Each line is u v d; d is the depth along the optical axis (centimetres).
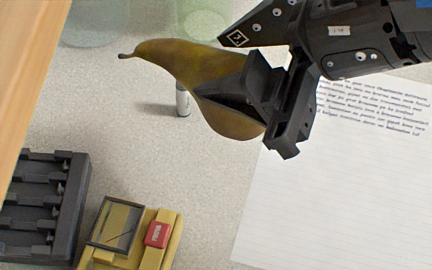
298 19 37.4
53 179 57.5
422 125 64.7
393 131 64.2
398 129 64.4
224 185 60.5
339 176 61.2
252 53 37.9
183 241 57.2
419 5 31.9
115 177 60.9
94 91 66.7
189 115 65.1
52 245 53.9
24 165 59.5
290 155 36.3
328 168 61.7
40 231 55.4
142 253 54.7
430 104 66.2
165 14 73.1
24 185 58.3
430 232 57.9
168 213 56.1
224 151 62.7
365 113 65.4
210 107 45.2
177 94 62.1
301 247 57.0
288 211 59.0
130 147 62.8
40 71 22.1
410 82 67.9
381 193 60.2
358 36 35.8
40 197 57.6
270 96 37.1
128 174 61.1
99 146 62.8
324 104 66.0
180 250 56.7
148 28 71.9
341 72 38.1
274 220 58.4
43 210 56.9
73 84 67.2
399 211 59.1
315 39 37.4
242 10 73.6
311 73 38.4
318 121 64.8
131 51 69.9
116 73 68.1
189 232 57.7
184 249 56.8
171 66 48.8
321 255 56.5
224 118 44.8
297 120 36.5
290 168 61.6
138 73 68.1
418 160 62.3
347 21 36.0
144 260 53.6
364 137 63.8
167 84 67.3
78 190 56.8
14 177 57.7
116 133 63.7
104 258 53.6
